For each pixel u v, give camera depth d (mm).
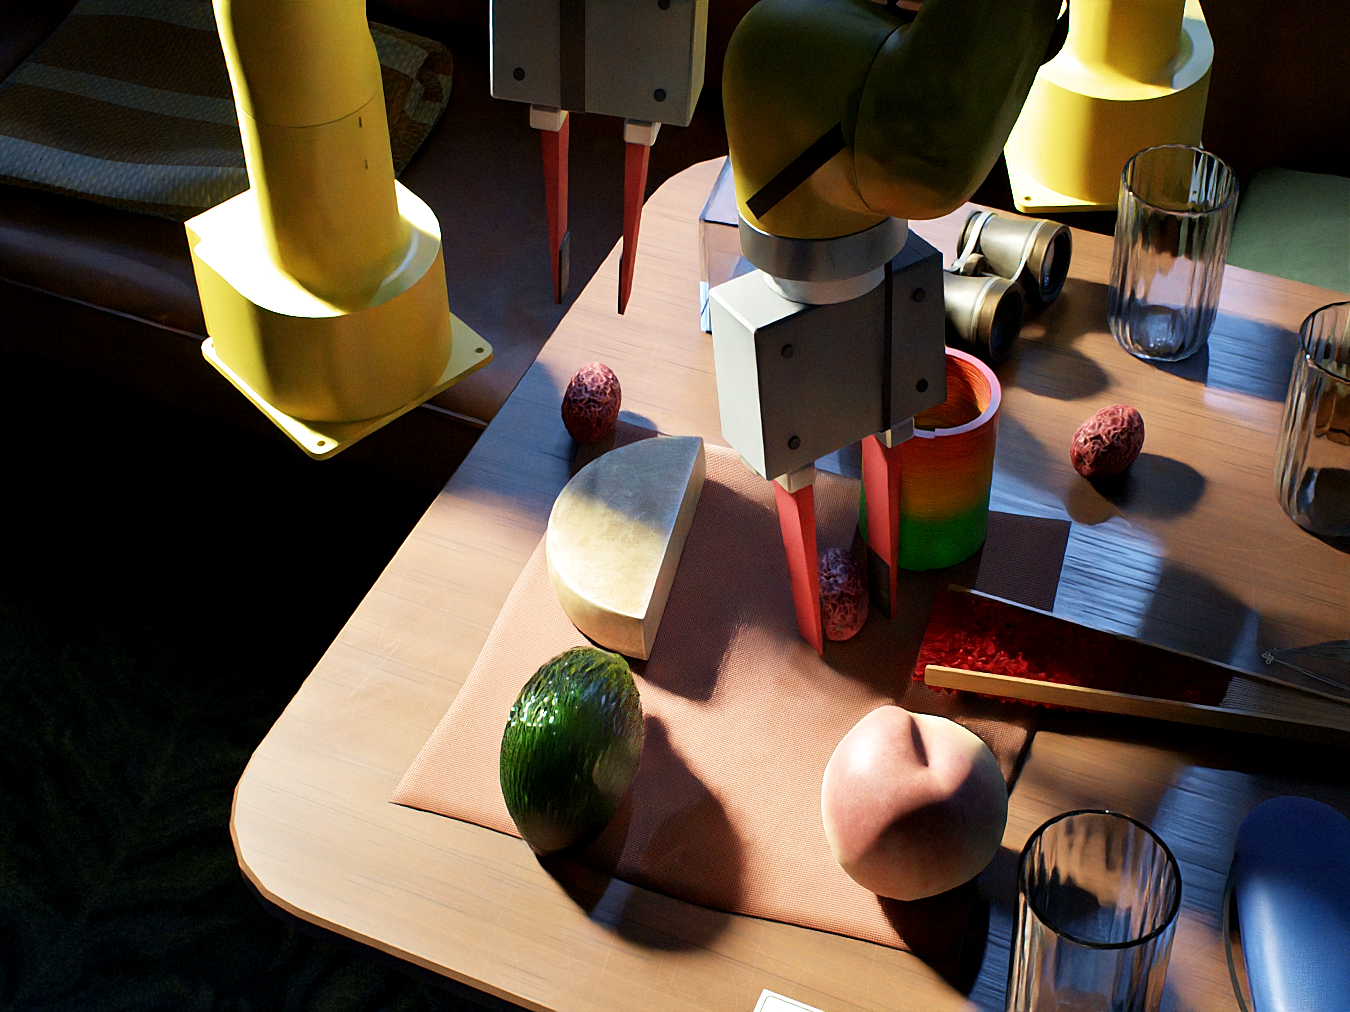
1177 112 1289
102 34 1989
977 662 1036
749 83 881
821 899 955
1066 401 1195
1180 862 965
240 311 1173
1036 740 1019
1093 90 1281
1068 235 1251
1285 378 1204
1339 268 1554
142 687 2082
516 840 984
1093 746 1015
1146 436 1172
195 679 2087
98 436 1938
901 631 1072
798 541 1017
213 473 1897
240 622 2101
